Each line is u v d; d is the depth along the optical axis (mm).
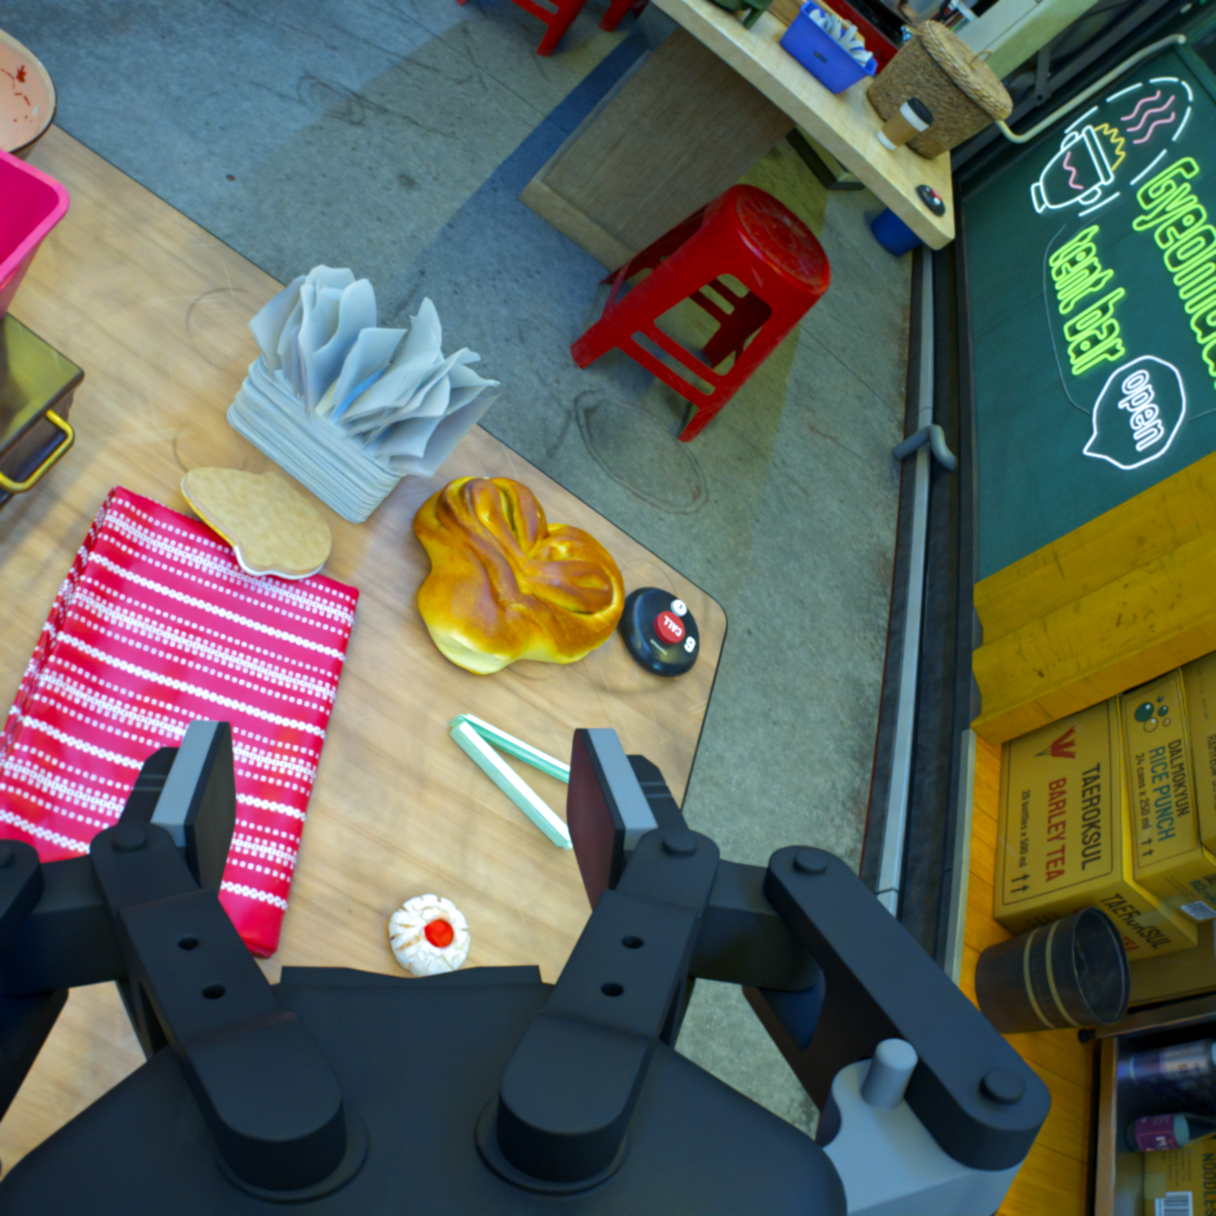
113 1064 400
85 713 454
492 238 2075
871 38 1840
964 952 1612
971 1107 94
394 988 107
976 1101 95
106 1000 412
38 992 115
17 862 113
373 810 547
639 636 713
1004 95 1740
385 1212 77
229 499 542
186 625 512
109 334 561
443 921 512
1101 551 1897
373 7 2215
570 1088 85
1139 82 2904
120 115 1575
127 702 474
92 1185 73
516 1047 89
